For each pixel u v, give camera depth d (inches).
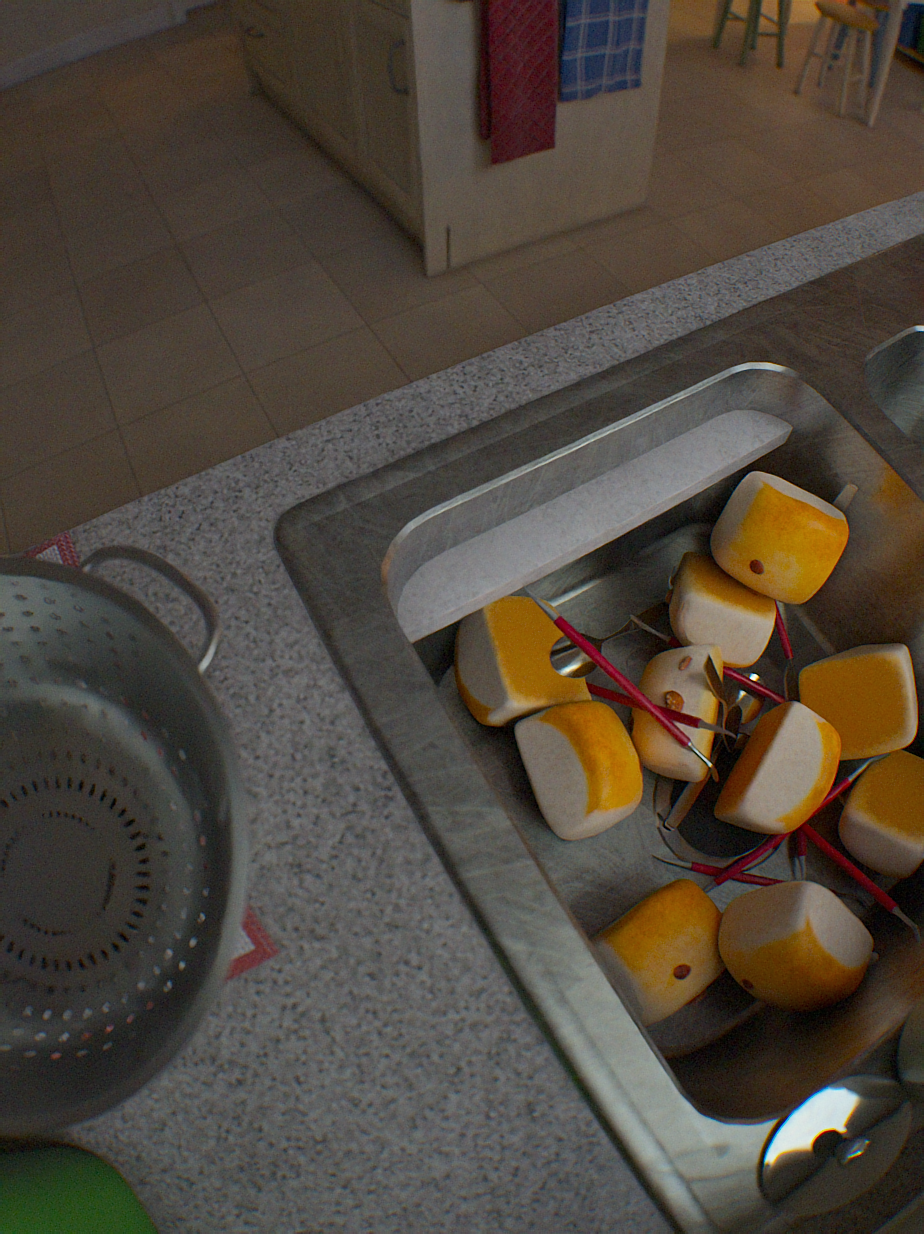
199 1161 8.99
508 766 19.98
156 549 16.97
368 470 17.84
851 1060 8.80
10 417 70.97
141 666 11.74
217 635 10.89
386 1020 10.71
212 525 17.25
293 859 12.65
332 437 18.54
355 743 13.95
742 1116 8.82
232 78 116.77
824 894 12.92
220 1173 8.84
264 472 18.06
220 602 16.03
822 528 17.30
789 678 20.48
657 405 18.31
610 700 20.83
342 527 16.83
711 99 102.59
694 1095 10.45
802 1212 6.62
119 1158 8.92
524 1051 10.14
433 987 11.03
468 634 20.24
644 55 66.66
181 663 10.54
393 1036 10.52
